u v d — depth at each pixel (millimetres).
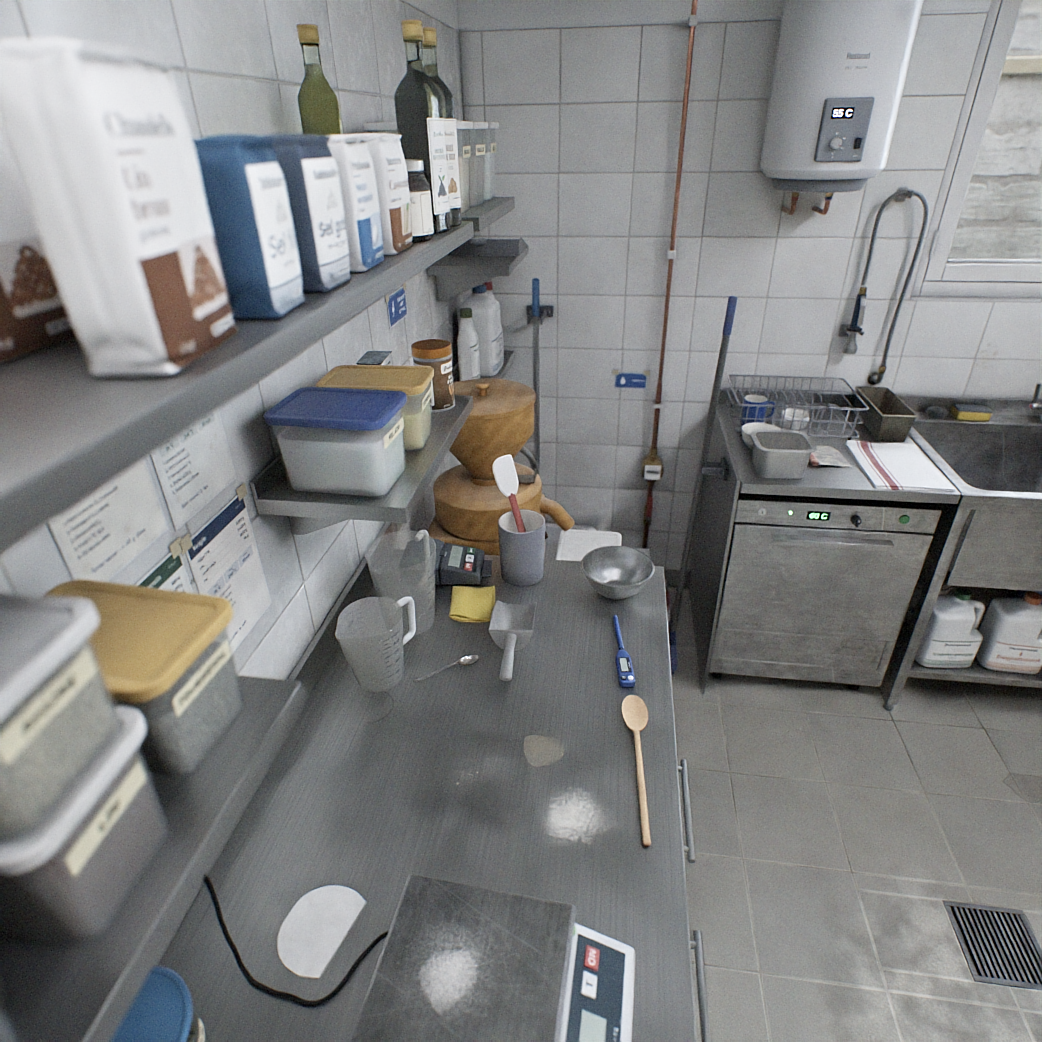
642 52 2040
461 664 1320
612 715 1207
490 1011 726
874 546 2036
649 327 2456
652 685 1270
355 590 1450
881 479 1977
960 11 1889
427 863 968
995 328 2294
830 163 1815
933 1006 1580
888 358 2394
